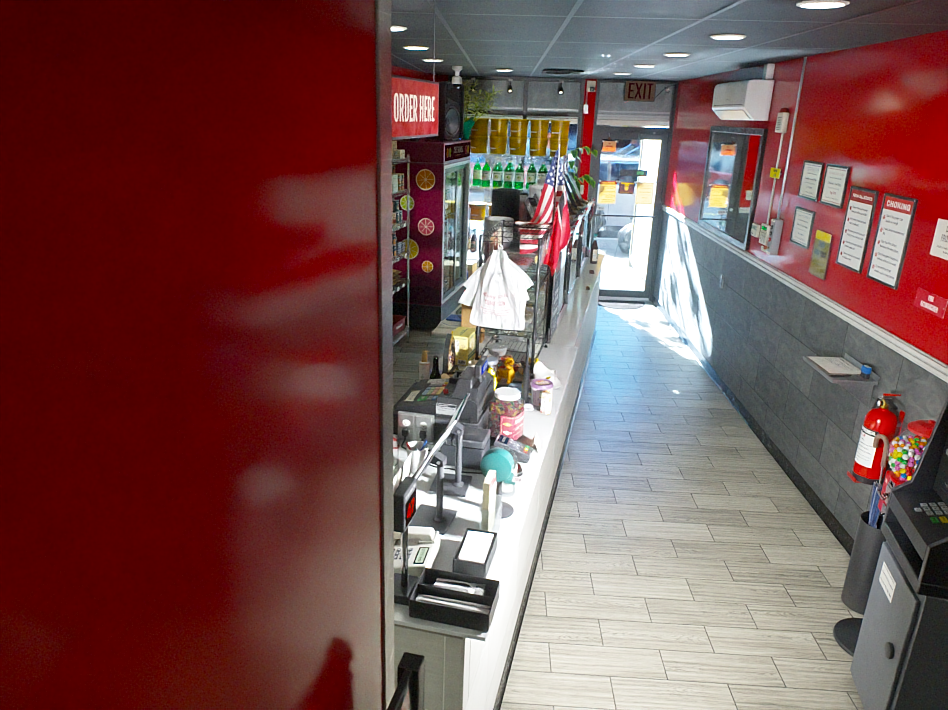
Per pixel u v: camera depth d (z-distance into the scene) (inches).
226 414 17.35
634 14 123.53
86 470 12.93
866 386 150.43
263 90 17.43
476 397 119.64
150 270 14.07
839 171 170.07
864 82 160.74
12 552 11.51
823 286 176.45
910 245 139.93
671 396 243.90
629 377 260.61
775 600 141.42
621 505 174.44
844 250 165.88
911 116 141.56
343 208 22.87
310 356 21.64
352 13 21.97
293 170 19.35
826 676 122.35
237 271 17.15
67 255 11.97
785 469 193.76
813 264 181.61
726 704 115.88
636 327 323.13
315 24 19.70
